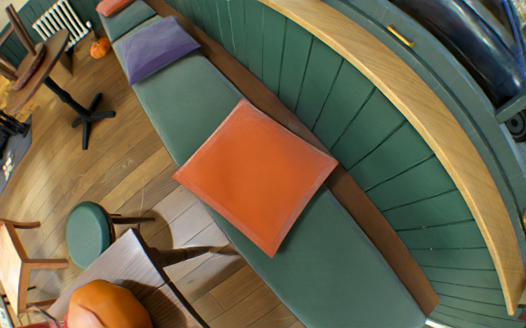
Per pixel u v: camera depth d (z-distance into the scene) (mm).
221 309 986
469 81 259
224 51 867
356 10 364
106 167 1188
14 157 1190
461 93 288
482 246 312
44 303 737
